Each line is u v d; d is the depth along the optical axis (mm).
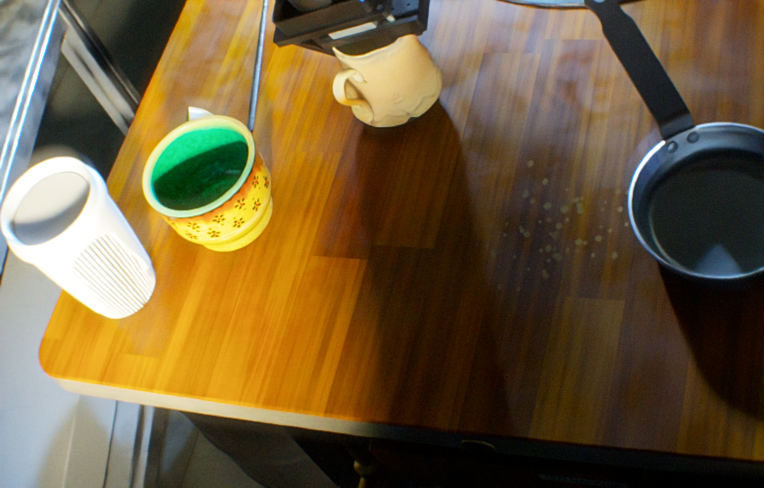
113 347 910
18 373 1533
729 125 825
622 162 865
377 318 852
